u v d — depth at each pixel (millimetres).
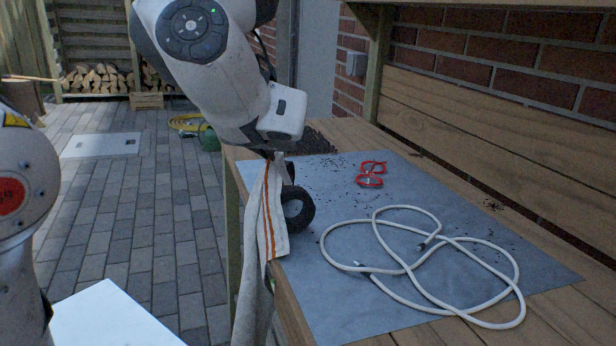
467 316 498
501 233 714
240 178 873
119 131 3783
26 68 4812
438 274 592
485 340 478
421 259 614
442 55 1081
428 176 943
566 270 620
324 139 1131
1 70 4703
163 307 1675
